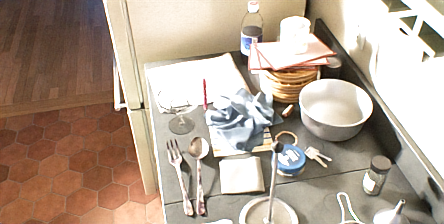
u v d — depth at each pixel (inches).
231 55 58.66
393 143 43.53
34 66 118.91
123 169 90.23
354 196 40.73
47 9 143.09
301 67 48.25
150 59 60.67
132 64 60.72
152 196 84.83
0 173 90.35
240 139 44.91
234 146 45.22
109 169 90.34
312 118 43.74
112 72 115.82
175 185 42.30
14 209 83.42
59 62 120.01
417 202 40.03
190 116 49.72
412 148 40.44
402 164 42.45
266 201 40.30
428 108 38.43
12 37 130.53
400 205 36.03
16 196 85.75
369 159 44.11
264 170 43.41
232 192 41.30
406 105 41.75
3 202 84.73
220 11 57.71
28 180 88.72
